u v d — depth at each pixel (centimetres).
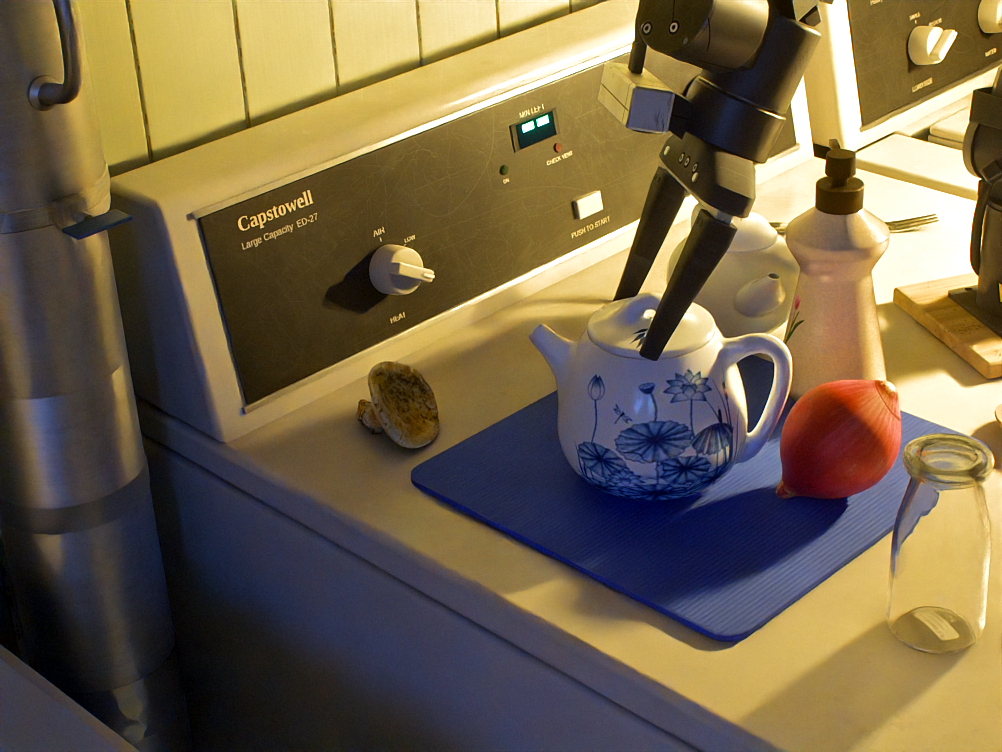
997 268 126.8
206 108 130.3
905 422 118.3
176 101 128.2
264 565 122.6
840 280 115.9
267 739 132.3
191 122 129.7
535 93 137.0
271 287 122.2
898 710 93.2
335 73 138.4
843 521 108.3
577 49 140.1
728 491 111.9
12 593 131.4
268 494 118.5
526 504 111.8
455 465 116.4
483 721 109.6
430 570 107.7
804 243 115.0
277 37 133.0
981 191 125.2
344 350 127.3
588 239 142.9
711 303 126.8
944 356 127.2
